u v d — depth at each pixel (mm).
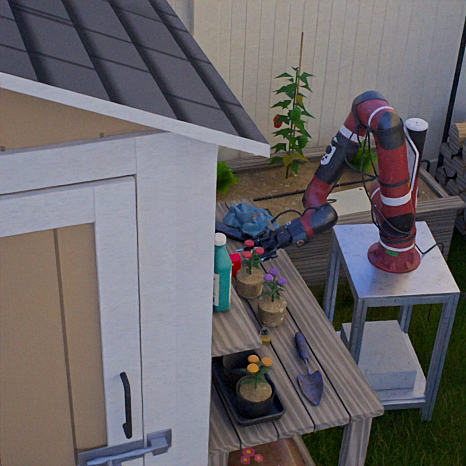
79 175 1964
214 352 2522
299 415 2867
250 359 2786
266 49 4651
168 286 2217
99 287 2135
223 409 2877
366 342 4068
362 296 3566
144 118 1819
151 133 1969
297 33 4656
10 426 2317
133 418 2415
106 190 1990
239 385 2862
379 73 4953
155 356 2334
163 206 2079
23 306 2118
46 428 2361
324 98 4932
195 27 4400
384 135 3158
